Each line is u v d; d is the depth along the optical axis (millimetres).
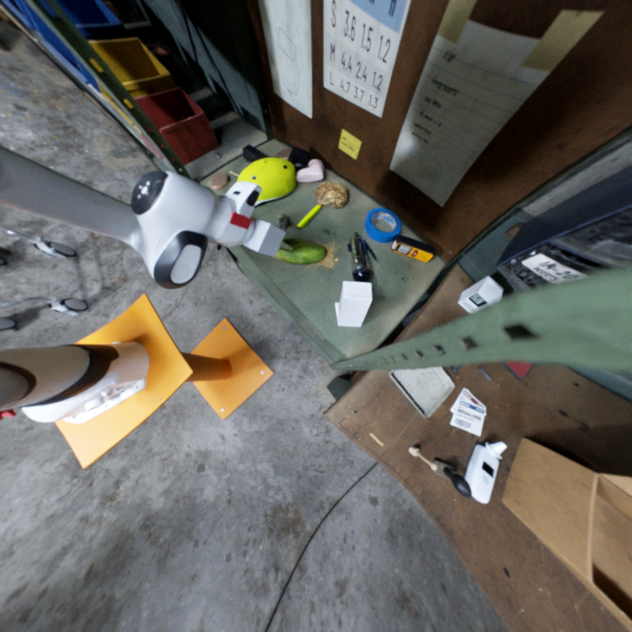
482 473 425
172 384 531
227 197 332
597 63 270
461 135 355
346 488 1117
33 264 1467
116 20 766
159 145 562
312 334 903
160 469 1109
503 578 410
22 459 1138
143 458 1123
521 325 104
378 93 407
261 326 1405
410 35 339
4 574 1041
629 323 56
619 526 445
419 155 442
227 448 1162
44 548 1051
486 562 412
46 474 1117
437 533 1075
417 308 866
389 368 303
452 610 1022
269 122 741
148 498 1076
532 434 480
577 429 491
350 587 1009
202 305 1427
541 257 275
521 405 498
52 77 2012
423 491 432
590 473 397
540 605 408
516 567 415
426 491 433
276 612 986
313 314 597
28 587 1028
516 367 515
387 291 623
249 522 1051
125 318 578
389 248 663
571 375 529
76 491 1094
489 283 462
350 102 464
